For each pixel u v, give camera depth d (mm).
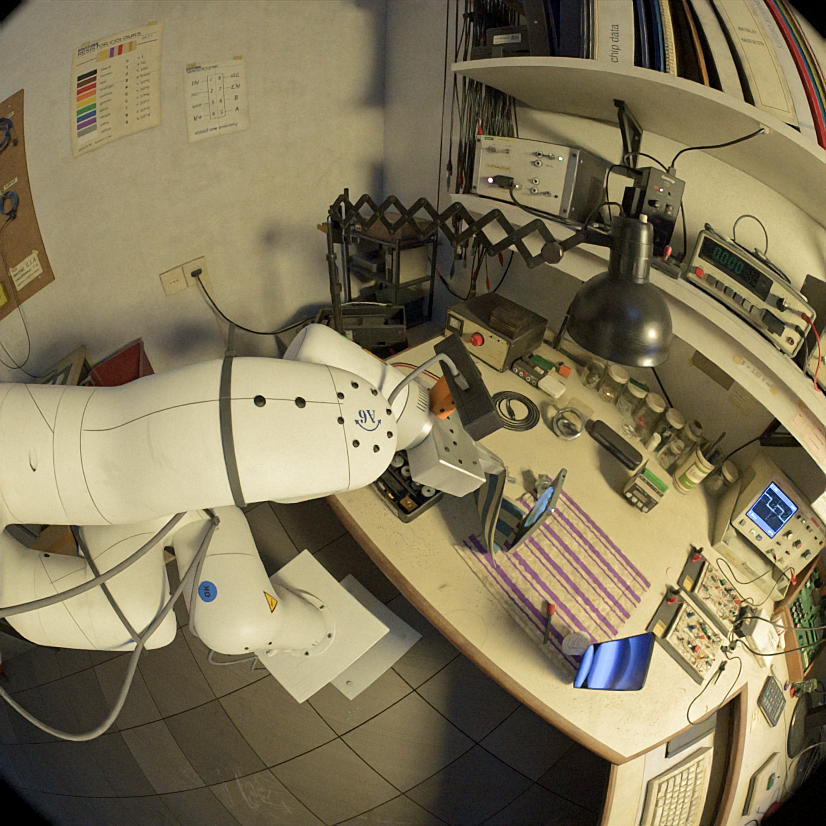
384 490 516
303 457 139
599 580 384
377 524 478
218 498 115
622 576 381
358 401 172
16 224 226
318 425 148
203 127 522
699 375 527
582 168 362
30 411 70
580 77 225
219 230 800
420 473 289
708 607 281
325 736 565
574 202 406
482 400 256
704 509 449
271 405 134
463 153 596
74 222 406
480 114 492
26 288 355
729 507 389
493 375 755
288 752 486
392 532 469
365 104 783
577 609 354
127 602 128
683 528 427
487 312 786
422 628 912
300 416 143
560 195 407
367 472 167
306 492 141
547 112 485
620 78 173
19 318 376
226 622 179
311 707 649
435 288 1182
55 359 550
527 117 533
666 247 297
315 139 791
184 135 502
